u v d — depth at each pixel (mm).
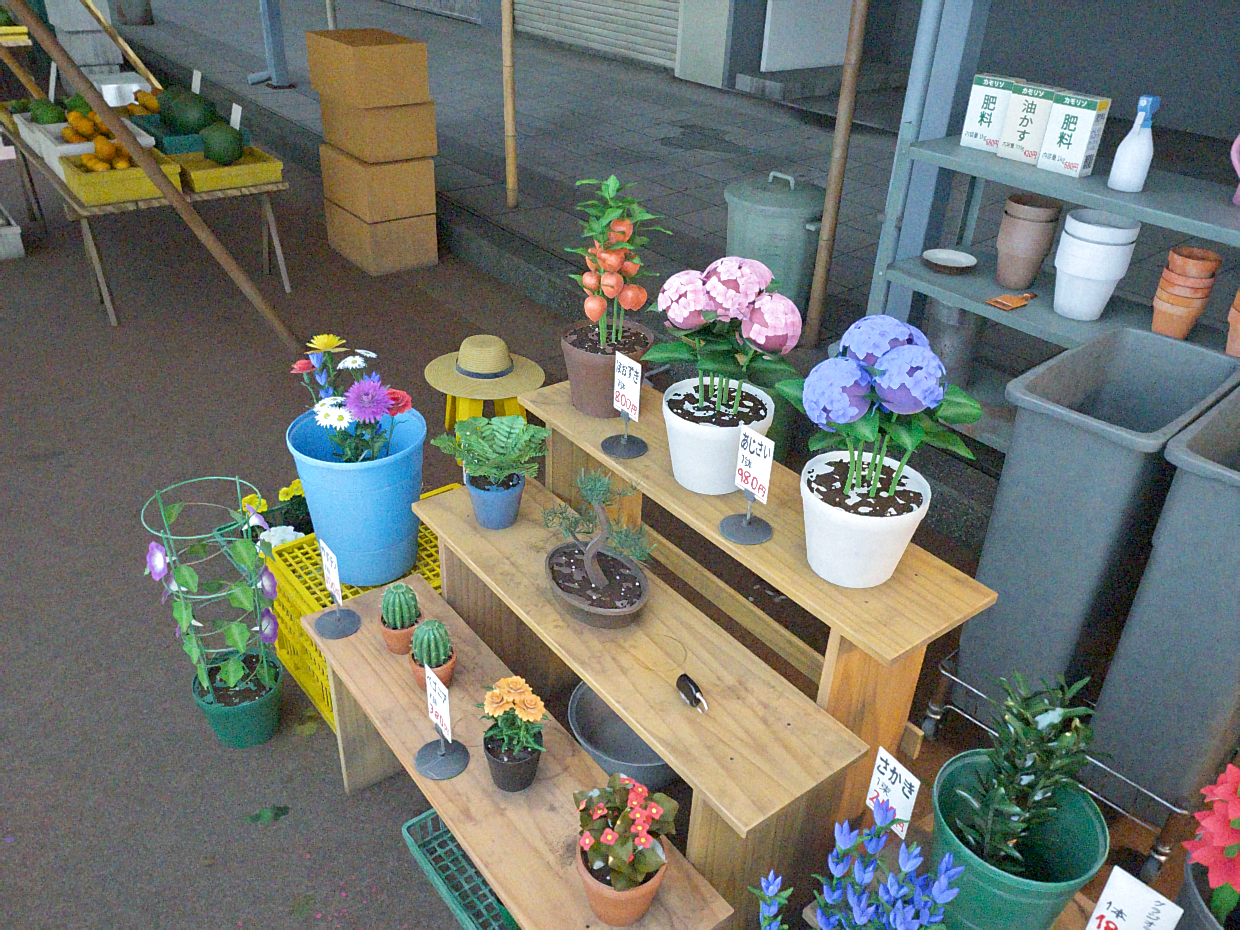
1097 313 2638
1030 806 1321
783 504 1644
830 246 3464
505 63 4711
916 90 3162
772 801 1320
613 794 1311
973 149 2763
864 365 1303
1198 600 1645
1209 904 1215
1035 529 1825
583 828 1310
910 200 3279
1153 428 2063
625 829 1252
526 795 1523
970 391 3071
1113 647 2199
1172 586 1672
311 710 2198
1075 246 2554
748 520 1562
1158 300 2511
